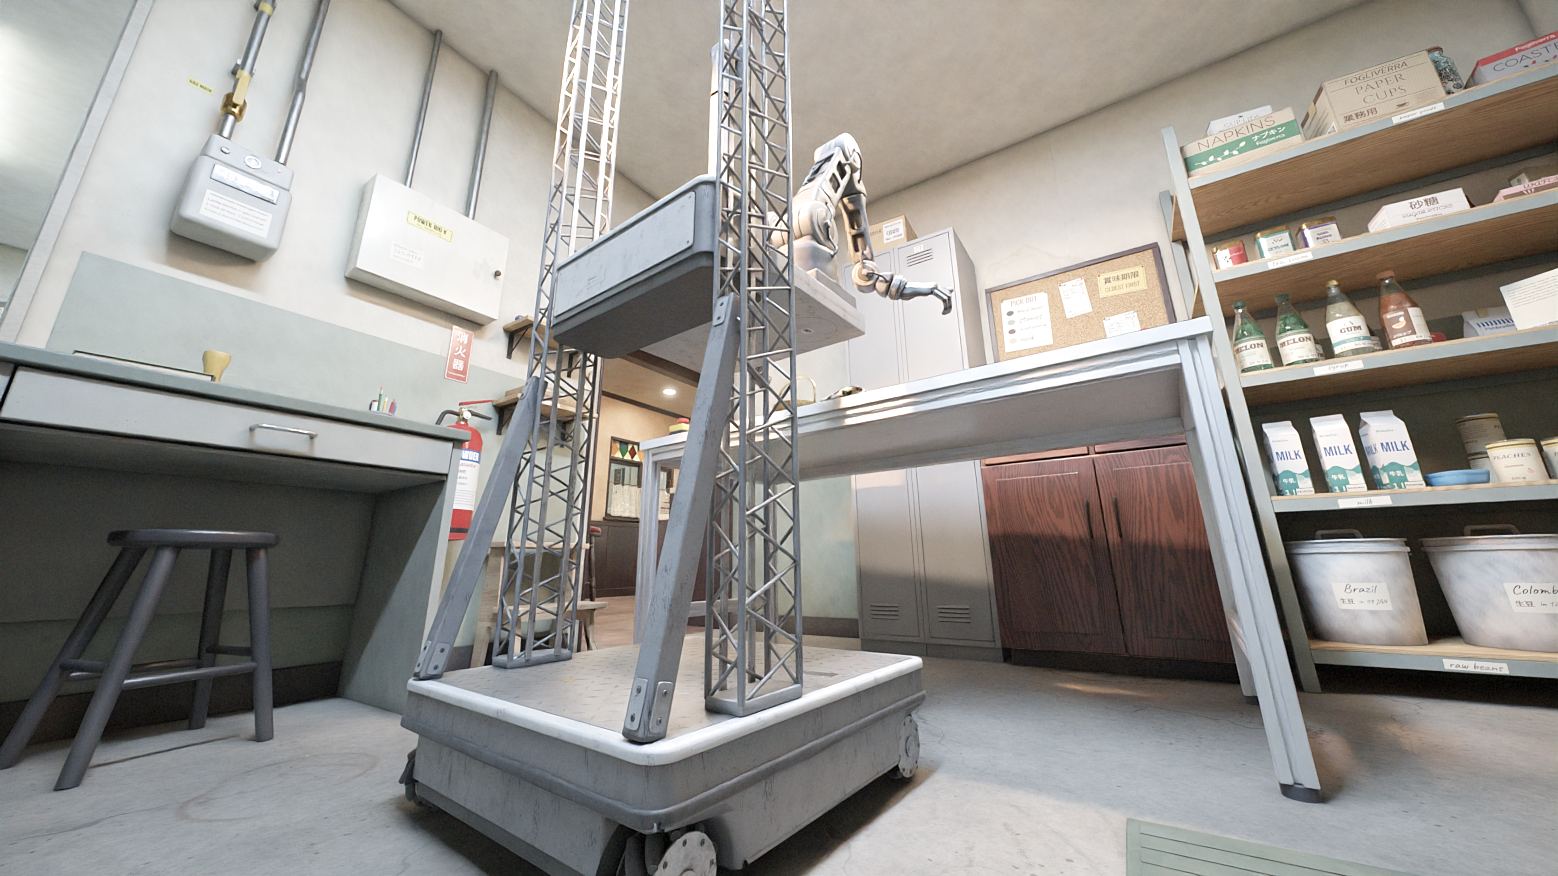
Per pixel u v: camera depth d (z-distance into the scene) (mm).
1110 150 2434
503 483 942
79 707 1172
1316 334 1902
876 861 635
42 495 1160
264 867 640
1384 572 1431
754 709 598
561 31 2106
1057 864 624
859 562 2269
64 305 1248
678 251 816
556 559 2189
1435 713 1211
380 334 1787
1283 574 1490
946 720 1206
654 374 6475
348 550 1592
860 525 2303
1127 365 1027
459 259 1954
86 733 912
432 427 1409
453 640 838
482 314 1997
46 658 1152
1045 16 2072
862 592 2232
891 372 2381
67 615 1162
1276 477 1619
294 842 698
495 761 621
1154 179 2305
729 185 790
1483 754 955
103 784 899
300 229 1649
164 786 888
